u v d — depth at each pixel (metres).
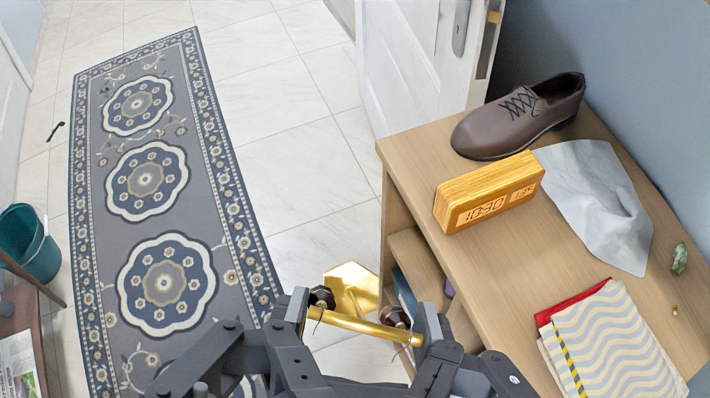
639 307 0.533
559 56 0.803
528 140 0.683
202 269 1.551
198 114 1.984
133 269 1.550
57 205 1.728
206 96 2.049
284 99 2.015
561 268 0.576
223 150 1.856
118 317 1.440
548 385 0.487
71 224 1.666
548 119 0.675
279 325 0.172
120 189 1.761
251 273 1.540
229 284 1.517
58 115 2.060
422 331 0.196
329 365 1.357
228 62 2.188
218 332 0.162
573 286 0.560
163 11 2.536
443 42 0.891
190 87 2.093
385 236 0.932
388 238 0.930
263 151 1.848
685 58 0.515
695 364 0.472
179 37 2.345
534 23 0.835
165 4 2.585
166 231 1.642
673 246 0.581
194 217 1.674
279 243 1.608
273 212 1.682
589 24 0.689
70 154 1.891
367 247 1.590
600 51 0.690
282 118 1.949
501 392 0.149
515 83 0.984
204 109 2.000
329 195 1.717
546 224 0.616
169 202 1.717
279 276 1.536
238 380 0.167
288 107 1.985
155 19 2.490
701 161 0.547
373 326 0.188
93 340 1.385
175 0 2.601
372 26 1.455
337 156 1.821
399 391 0.144
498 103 0.679
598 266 0.573
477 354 1.131
